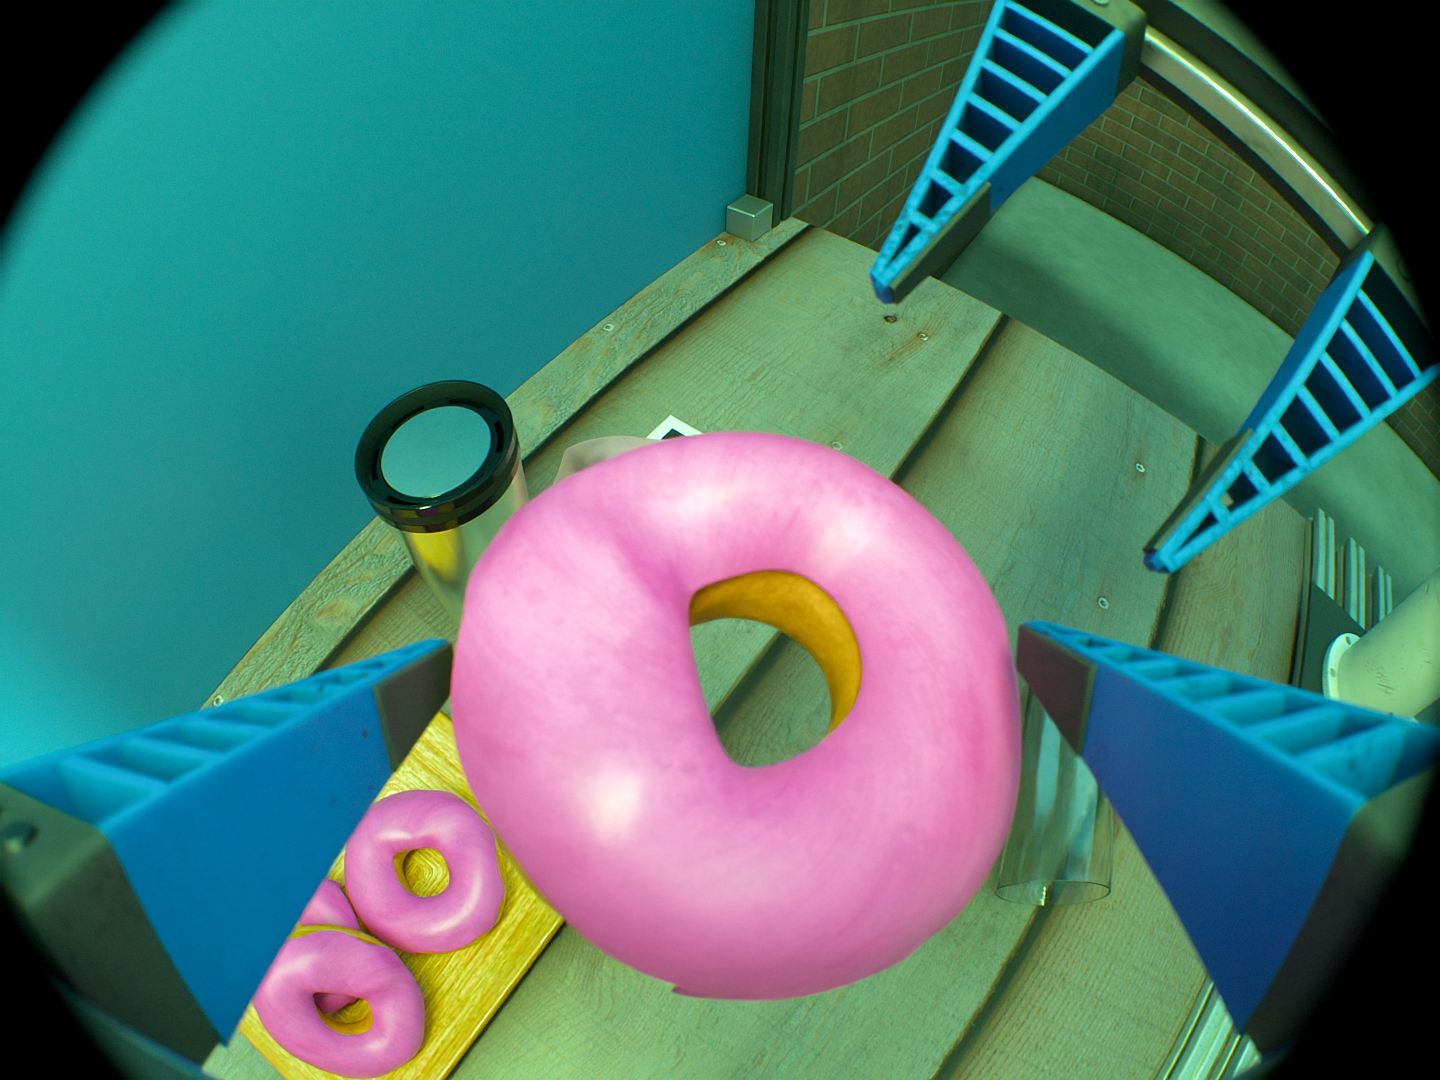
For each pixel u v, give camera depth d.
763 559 0.125
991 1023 0.334
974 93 0.098
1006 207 2.266
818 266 0.695
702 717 0.099
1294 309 1.952
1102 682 0.078
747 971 0.083
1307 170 0.074
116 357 0.260
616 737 0.090
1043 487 0.546
